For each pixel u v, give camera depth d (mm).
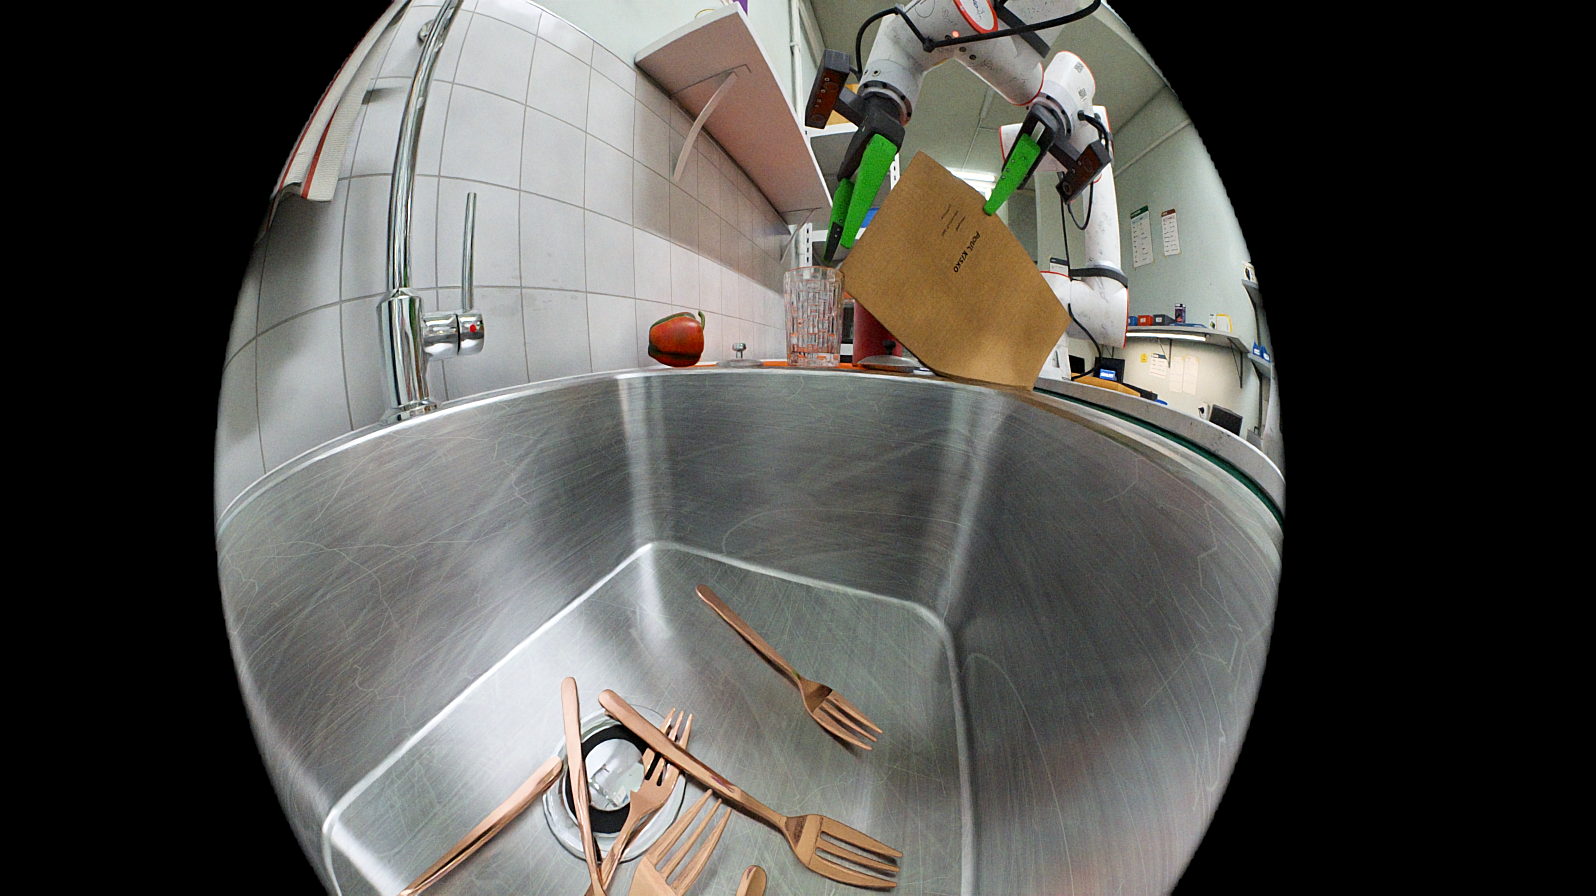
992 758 118
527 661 211
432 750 127
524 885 86
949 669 204
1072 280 448
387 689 116
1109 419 99
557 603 260
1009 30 105
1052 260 1898
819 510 291
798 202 903
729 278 724
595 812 128
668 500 363
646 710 187
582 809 122
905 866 104
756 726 181
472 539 187
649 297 485
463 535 180
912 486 251
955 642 219
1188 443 96
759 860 115
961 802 123
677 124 453
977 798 117
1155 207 756
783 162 677
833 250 381
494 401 198
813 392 270
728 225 683
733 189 677
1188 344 772
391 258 121
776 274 1017
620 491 332
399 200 110
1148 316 1054
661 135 426
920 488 248
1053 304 292
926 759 150
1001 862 76
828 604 280
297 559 66
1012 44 142
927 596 258
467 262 181
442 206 179
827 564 299
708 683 209
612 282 408
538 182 267
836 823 126
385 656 119
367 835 55
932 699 185
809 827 125
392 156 111
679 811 135
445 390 228
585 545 290
